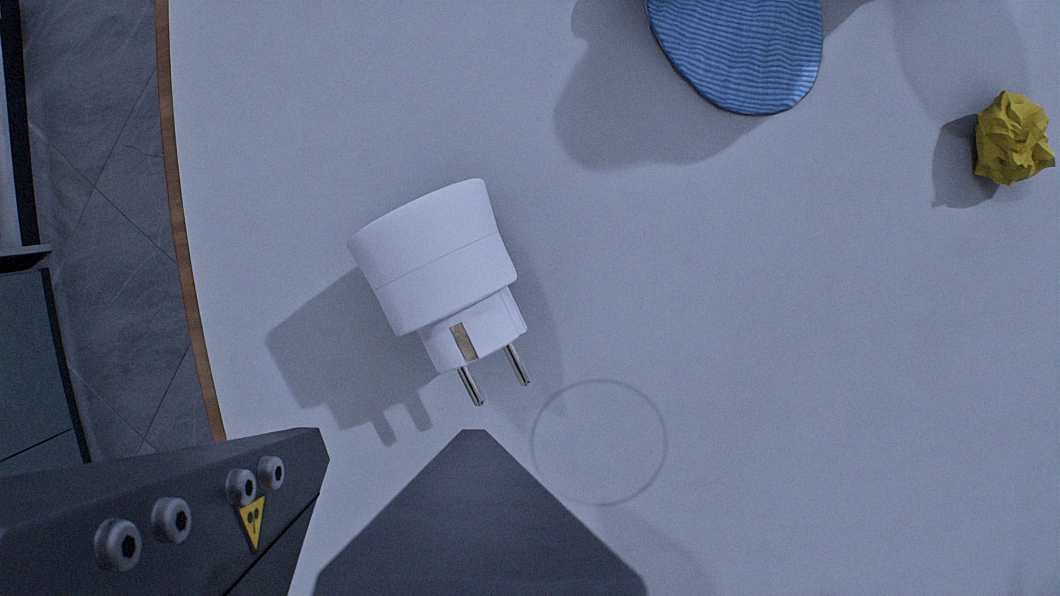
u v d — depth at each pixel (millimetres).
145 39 1181
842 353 254
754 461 264
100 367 1310
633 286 258
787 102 237
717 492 268
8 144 1148
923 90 233
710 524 270
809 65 234
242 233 269
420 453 277
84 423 1341
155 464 79
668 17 234
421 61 251
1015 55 225
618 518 273
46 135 1237
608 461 270
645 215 253
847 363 254
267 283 271
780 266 251
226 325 276
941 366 250
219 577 81
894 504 262
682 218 252
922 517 262
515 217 257
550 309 262
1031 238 237
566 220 256
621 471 270
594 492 272
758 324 255
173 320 1270
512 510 62
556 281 260
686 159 248
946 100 233
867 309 250
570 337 263
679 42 237
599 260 257
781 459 263
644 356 261
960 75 230
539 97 249
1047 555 259
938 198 240
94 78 1205
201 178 267
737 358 258
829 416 258
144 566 63
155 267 1256
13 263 1297
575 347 263
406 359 271
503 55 248
